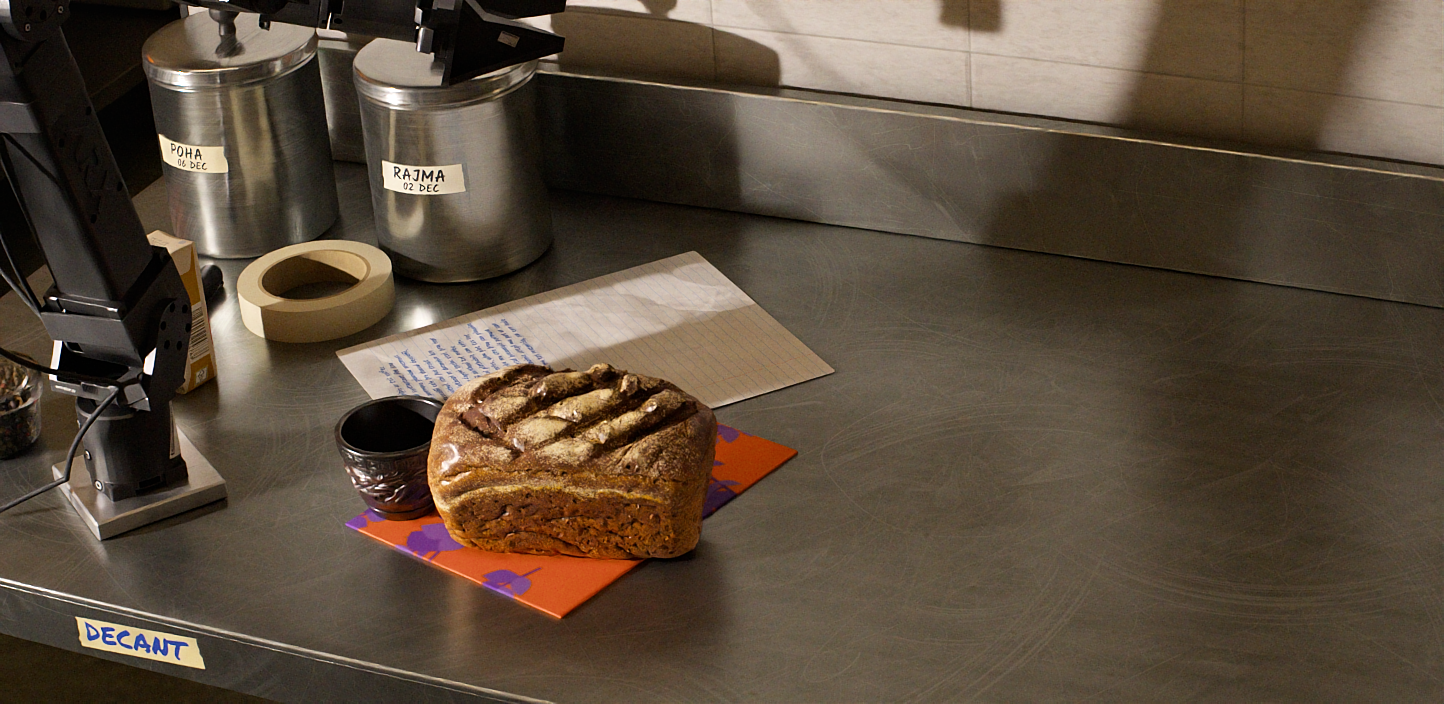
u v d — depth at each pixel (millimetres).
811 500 1662
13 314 1952
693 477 1565
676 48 2008
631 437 1568
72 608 1619
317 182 2012
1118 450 1691
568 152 2058
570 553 1608
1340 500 1621
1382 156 1820
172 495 1684
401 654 1541
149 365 1649
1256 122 1847
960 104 1935
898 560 1597
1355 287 1845
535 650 1537
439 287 1946
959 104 1935
